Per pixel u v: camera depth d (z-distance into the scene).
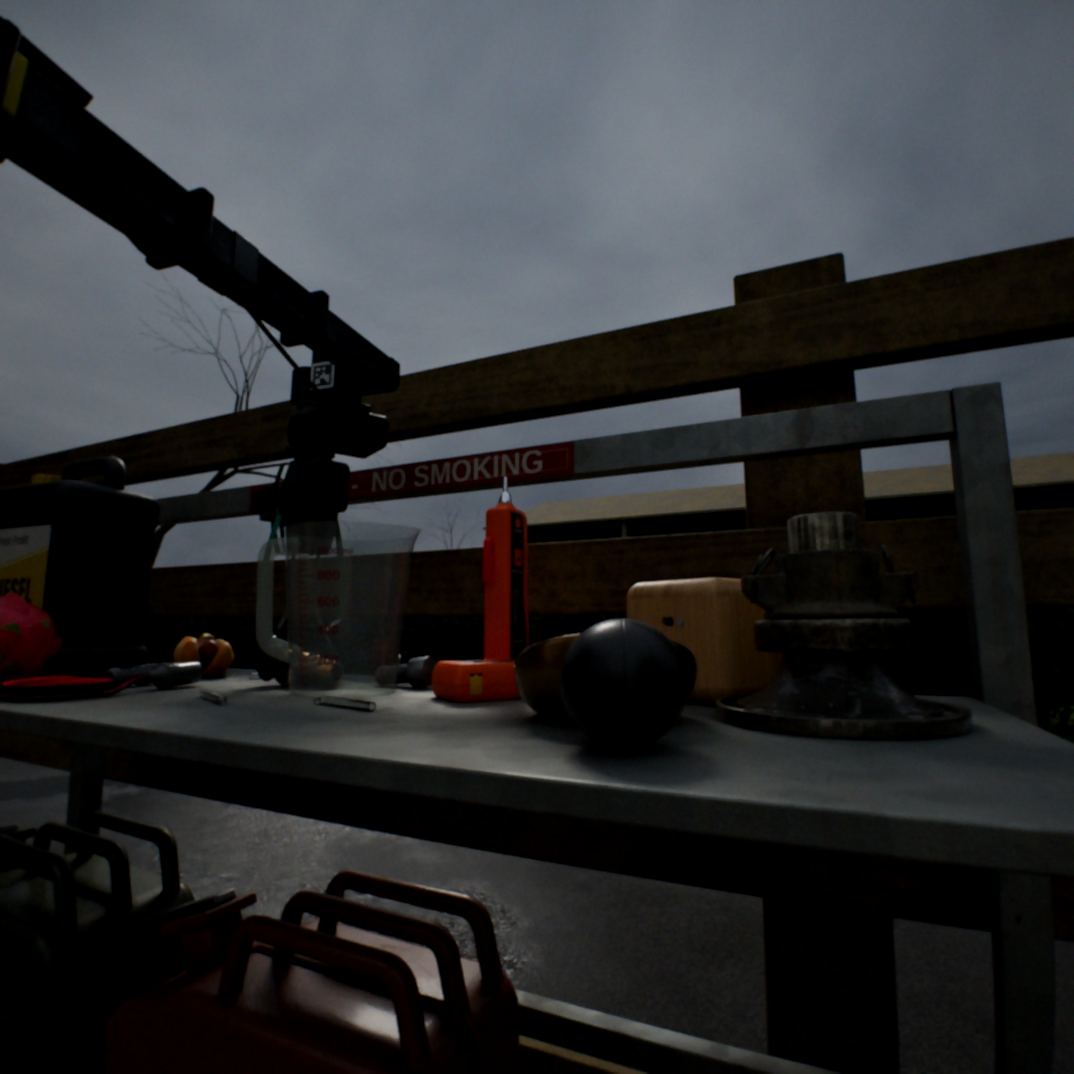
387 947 0.560
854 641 0.353
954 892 0.545
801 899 0.596
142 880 0.700
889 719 0.322
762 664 0.492
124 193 0.372
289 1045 0.432
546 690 0.375
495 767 0.263
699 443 0.610
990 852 0.182
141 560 0.785
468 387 0.847
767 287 0.728
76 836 0.676
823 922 0.618
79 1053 0.566
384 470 0.776
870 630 0.353
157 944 0.646
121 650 0.750
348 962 0.437
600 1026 0.577
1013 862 0.179
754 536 0.661
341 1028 0.442
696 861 0.642
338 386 0.662
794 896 0.599
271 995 0.482
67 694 0.476
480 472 0.714
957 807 0.198
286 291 0.516
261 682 0.665
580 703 0.291
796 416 0.574
